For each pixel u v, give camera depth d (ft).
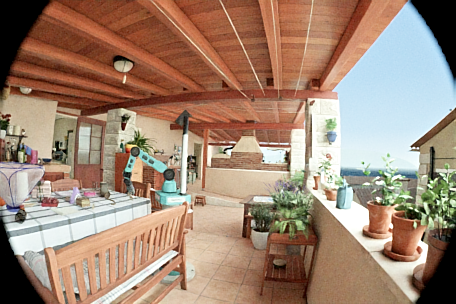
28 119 6.772
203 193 23.444
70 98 9.291
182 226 4.898
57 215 3.167
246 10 3.525
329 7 2.946
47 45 3.344
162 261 4.143
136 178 10.928
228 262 7.065
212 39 4.955
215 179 24.696
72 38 3.597
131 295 2.812
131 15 3.356
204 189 25.053
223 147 52.160
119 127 10.924
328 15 3.241
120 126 10.993
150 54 5.593
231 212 18.481
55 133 18.718
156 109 16.447
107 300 2.286
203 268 6.464
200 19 3.903
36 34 2.739
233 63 6.792
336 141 7.780
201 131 31.746
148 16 3.531
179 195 5.540
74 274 2.186
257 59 6.319
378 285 1.339
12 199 2.373
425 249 1.354
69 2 2.235
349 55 4.272
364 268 1.782
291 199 5.630
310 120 8.130
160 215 3.752
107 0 2.612
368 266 1.695
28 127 6.828
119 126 10.926
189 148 32.989
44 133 7.968
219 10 3.549
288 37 4.578
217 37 4.838
